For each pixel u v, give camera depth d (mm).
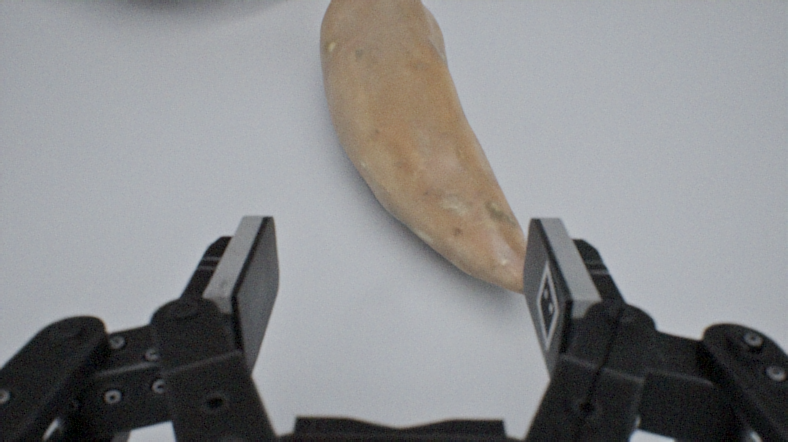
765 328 229
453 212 224
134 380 109
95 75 338
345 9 274
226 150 300
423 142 233
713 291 238
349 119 250
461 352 234
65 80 338
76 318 112
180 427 82
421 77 245
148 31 355
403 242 263
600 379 90
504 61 317
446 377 229
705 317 233
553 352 127
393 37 254
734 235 251
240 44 342
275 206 279
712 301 236
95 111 323
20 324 257
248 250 135
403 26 258
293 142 299
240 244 138
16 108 329
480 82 310
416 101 241
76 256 273
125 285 263
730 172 268
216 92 323
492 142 288
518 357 231
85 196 292
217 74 330
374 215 271
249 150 299
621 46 316
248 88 322
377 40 254
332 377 233
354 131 247
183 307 112
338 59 262
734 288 238
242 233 142
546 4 338
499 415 220
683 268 245
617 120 289
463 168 229
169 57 341
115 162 302
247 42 342
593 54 314
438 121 237
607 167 275
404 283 252
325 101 312
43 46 356
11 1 382
